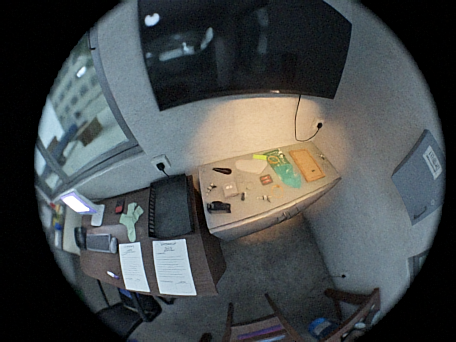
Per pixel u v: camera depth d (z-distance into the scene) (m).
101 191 0.516
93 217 0.437
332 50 0.254
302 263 0.937
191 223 0.551
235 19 0.162
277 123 0.644
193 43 0.200
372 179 0.434
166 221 0.545
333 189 0.784
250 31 0.204
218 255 0.814
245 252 1.057
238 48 0.249
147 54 0.167
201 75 0.291
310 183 0.623
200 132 0.540
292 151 0.755
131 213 0.543
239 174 0.656
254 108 0.527
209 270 0.417
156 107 0.365
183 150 0.585
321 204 0.946
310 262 0.929
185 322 0.461
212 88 0.339
